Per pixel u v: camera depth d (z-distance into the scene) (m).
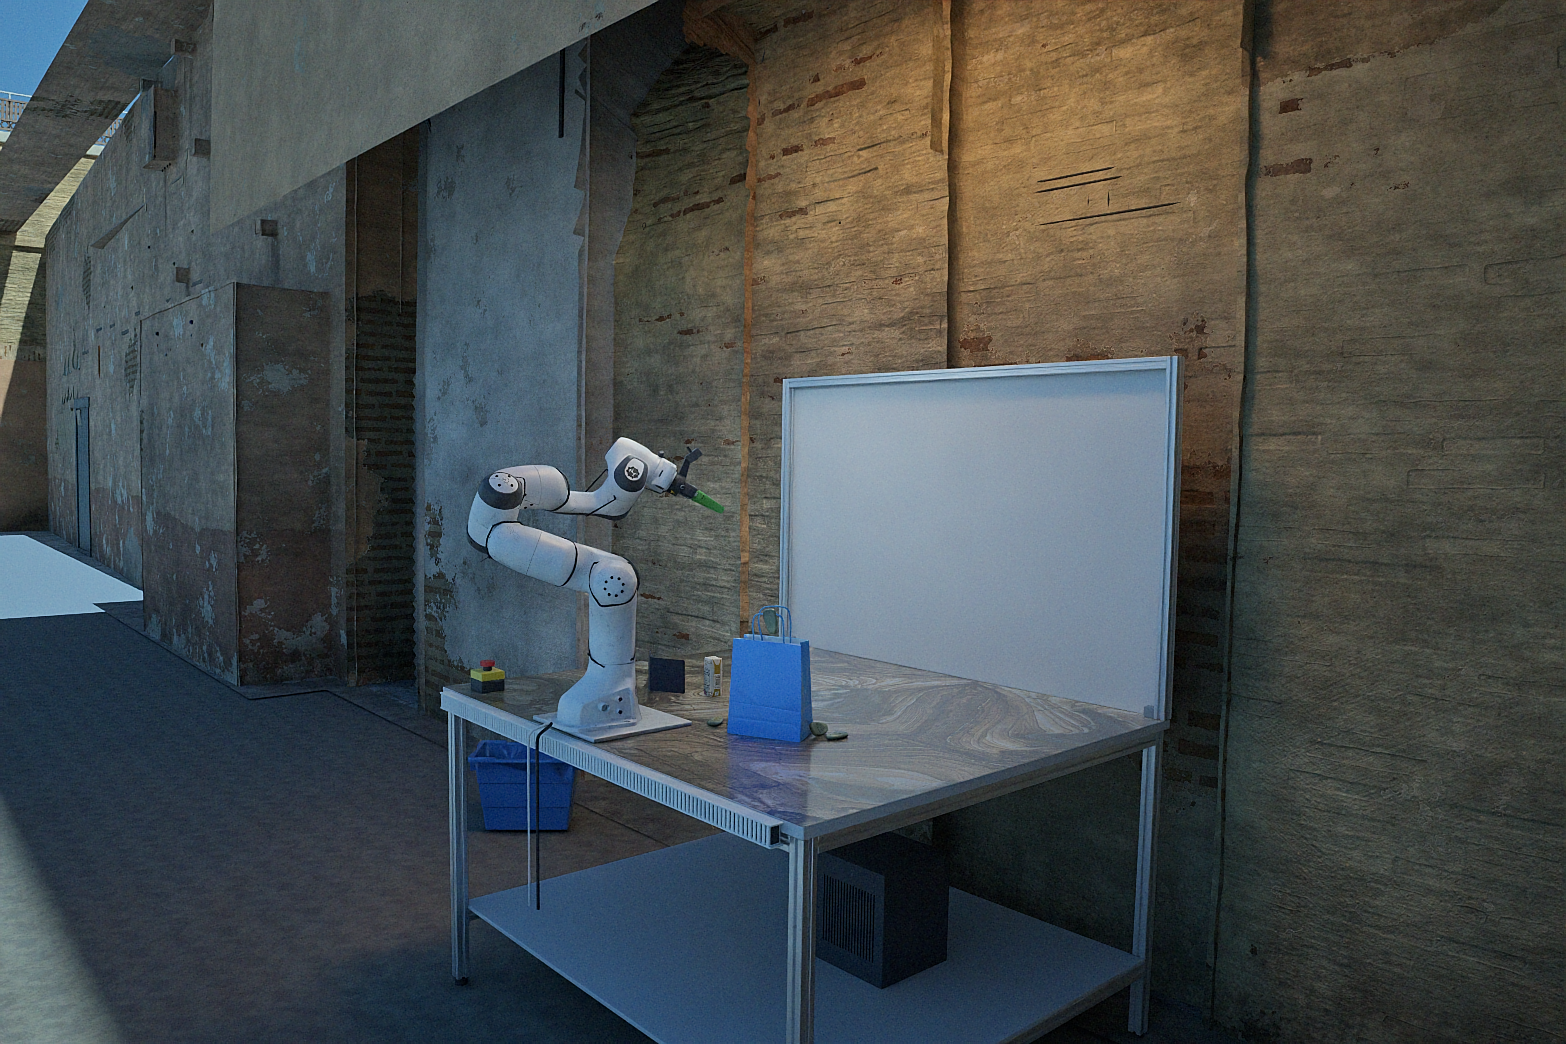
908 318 3.533
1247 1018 2.742
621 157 4.913
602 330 4.894
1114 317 3.083
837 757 2.358
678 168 4.717
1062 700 2.945
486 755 4.442
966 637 3.225
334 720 5.995
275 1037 2.707
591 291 4.838
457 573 5.798
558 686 3.027
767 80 4.013
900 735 2.553
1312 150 2.572
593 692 2.539
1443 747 2.390
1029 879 3.331
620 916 2.978
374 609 6.895
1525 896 2.271
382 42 4.263
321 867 3.861
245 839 4.113
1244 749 2.742
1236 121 2.794
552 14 3.304
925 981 2.627
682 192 4.633
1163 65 2.956
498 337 5.394
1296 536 2.633
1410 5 2.395
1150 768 2.731
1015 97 3.327
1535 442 2.246
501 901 3.058
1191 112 2.896
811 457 3.703
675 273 4.572
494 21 3.577
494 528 2.555
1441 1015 2.402
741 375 4.287
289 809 4.480
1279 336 2.651
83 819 4.257
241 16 5.654
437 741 5.581
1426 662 2.414
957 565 3.243
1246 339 2.703
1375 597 2.497
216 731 5.685
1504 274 2.283
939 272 3.442
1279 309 2.648
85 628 8.784
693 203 4.545
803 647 2.525
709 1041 2.336
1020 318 3.320
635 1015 2.442
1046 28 3.240
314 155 4.841
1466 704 2.353
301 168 4.970
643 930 2.892
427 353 5.997
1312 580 2.607
